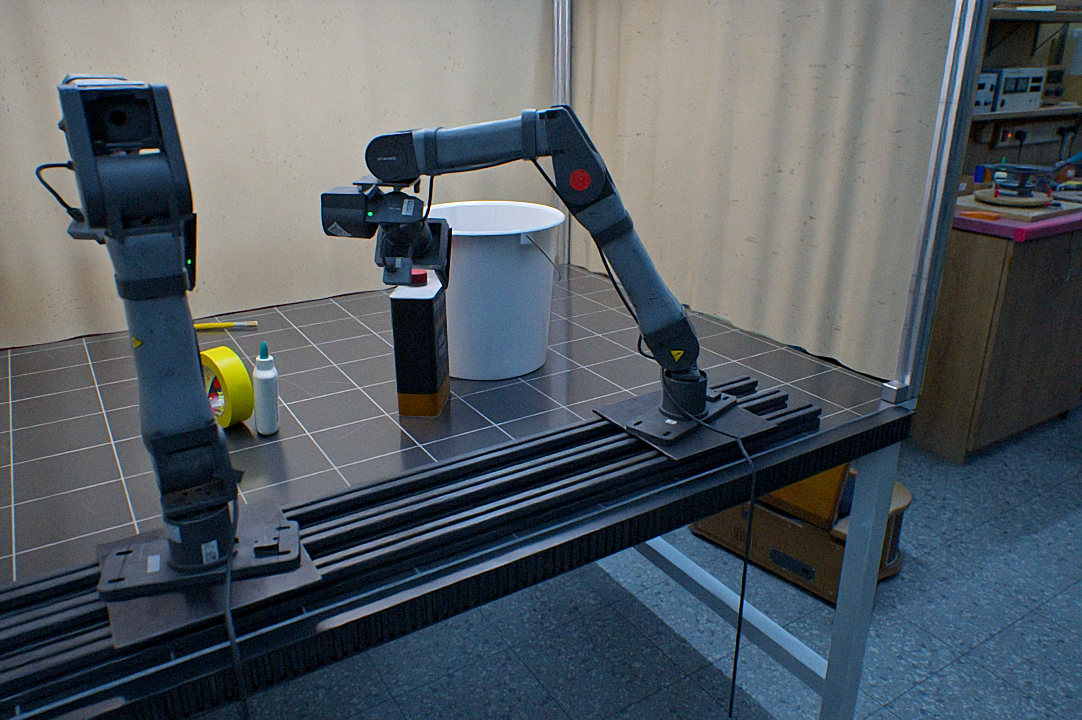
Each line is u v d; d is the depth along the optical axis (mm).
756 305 1592
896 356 1358
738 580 2185
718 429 1074
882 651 1927
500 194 2005
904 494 2166
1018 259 2526
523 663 1891
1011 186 2680
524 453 1083
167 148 715
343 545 900
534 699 1787
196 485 800
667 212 1778
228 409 1167
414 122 1824
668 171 1747
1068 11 3151
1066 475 2719
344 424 1217
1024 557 2282
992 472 2739
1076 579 2188
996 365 2654
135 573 796
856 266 1384
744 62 1514
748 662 1893
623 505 1007
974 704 1772
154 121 730
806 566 2100
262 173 1682
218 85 1590
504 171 1993
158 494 1027
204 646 766
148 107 729
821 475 2042
